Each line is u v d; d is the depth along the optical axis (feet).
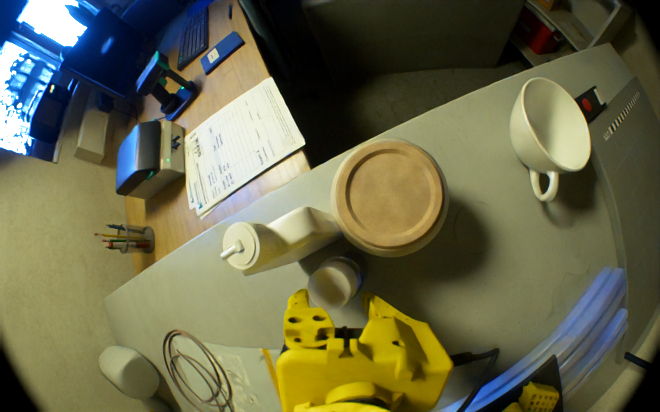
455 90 3.495
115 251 1.536
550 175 0.410
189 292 0.835
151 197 1.660
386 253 0.471
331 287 0.421
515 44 2.832
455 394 0.504
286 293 0.720
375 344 0.211
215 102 1.622
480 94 0.642
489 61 3.135
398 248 0.451
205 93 1.689
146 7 1.965
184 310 0.833
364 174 0.490
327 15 2.442
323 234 0.436
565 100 0.383
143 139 1.309
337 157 0.745
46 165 0.848
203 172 1.506
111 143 1.847
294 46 4.603
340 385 0.189
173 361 0.826
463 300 0.572
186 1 2.603
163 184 1.557
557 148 0.481
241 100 1.510
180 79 1.524
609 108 0.373
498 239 0.570
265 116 1.423
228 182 1.420
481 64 3.278
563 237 0.487
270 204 0.782
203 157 1.530
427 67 3.613
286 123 1.365
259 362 0.706
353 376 0.188
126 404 0.717
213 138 1.531
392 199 0.467
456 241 0.609
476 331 0.539
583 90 0.481
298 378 0.191
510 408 0.255
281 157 1.335
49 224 0.813
